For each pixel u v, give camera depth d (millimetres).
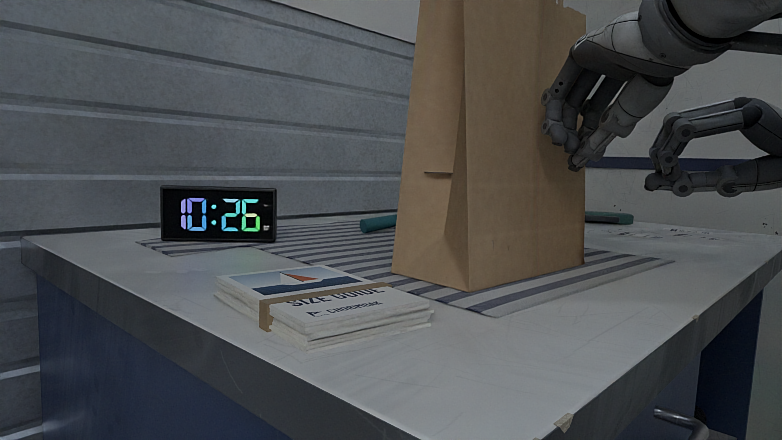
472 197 438
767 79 1114
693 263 645
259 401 289
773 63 1105
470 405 239
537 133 508
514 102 478
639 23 348
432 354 301
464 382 264
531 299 425
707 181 469
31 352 679
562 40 538
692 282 531
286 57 921
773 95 1108
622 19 366
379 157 1121
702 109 468
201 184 828
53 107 673
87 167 708
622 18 368
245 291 357
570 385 265
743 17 283
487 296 430
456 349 311
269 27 894
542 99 492
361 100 1065
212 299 399
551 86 477
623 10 1306
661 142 486
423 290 446
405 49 1146
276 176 937
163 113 777
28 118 650
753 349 1010
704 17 301
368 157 1097
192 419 373
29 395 683
